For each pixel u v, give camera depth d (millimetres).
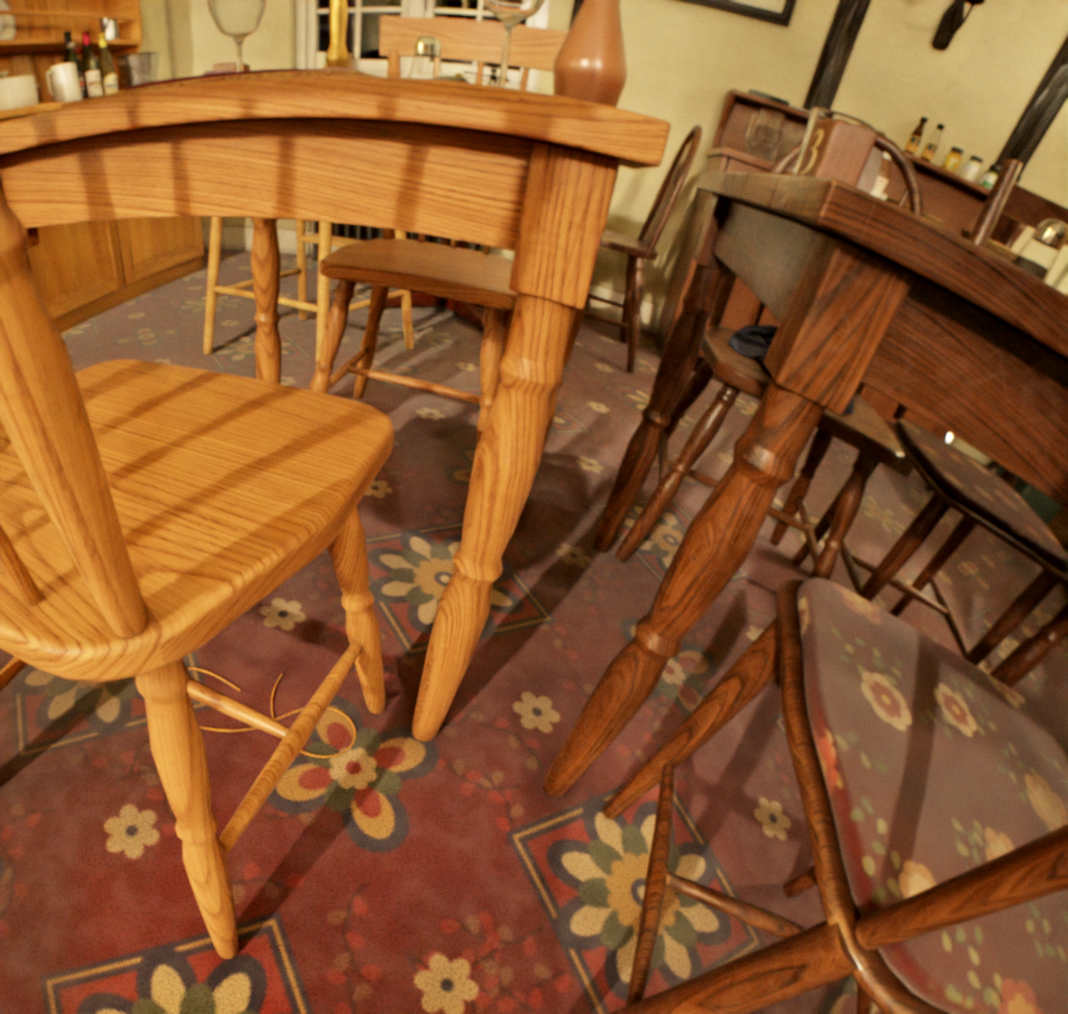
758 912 497
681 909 672
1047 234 185
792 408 289
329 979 654
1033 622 1047
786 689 336
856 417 646
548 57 628
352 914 698
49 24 1300
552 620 969
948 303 177
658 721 844
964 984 189
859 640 337
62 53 1434
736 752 806
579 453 1319
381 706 847
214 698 671
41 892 719
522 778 795
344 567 606
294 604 994
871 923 216
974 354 184
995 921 204
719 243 523
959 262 144
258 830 764
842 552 884
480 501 497
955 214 914
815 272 222
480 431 1024
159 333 1837
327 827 764
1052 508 1165
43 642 340
